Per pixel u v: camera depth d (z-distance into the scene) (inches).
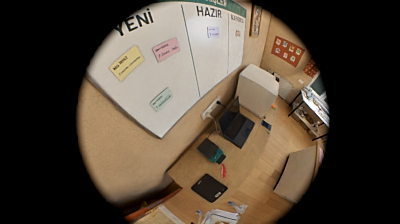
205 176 25.10
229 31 10.93
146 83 8.06
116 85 4.89
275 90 21.29
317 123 35.33
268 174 43.99
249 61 33.67
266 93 22.92
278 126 61.57
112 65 3.38
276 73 60.01
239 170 25.08
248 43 21.19
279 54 41.96
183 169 27.52
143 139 12.65
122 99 6.31
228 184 23.09
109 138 6.42
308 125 42.68
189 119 21.88
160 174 26.10
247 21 11.47
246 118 33.71
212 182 23.74
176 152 26.58
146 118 10.85
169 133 18.33
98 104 3.95
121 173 9.73
